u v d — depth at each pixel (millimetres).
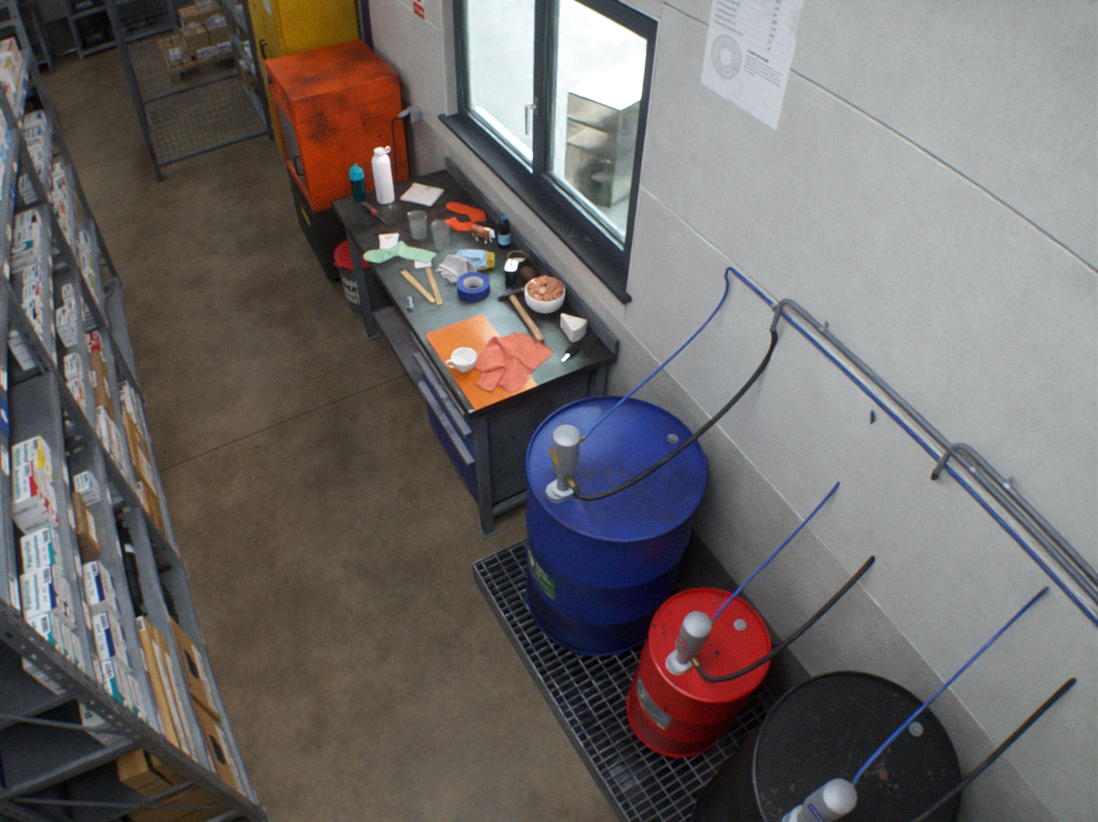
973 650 1706
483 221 3428
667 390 2645
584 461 2366
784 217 1791
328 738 2688
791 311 1904
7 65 2674
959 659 1763
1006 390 1386
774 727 1805
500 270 3182
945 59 1216
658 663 2187
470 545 3301
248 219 4962
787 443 2130
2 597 1199
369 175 4085
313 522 3345
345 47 4018
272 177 5342
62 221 3142
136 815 2034
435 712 2785
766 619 2602
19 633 1182
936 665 1853
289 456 3593
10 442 1915
